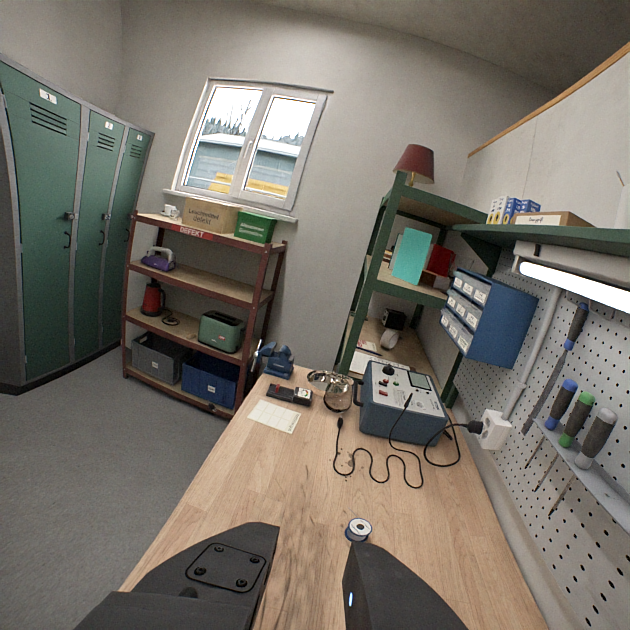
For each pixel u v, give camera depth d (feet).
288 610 1.096
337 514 1.792
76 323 5.321
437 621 0.236
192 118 6.132
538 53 4.795
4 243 3.857
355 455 2.484
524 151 3.474
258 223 5.744
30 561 2.846
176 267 6.391
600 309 1.583
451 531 1.789
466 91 5.898
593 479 1.151
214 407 6.164
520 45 4.766
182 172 6.568
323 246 6.752
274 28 5.614
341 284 6.914
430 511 1.980
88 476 3.651
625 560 1.028
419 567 1.455
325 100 6.104
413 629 0.222
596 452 1.185
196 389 6.299
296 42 5.707
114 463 3.992
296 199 6.694
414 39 5.633
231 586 0.225
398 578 0.297
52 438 3.999
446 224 6.233
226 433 2.246
